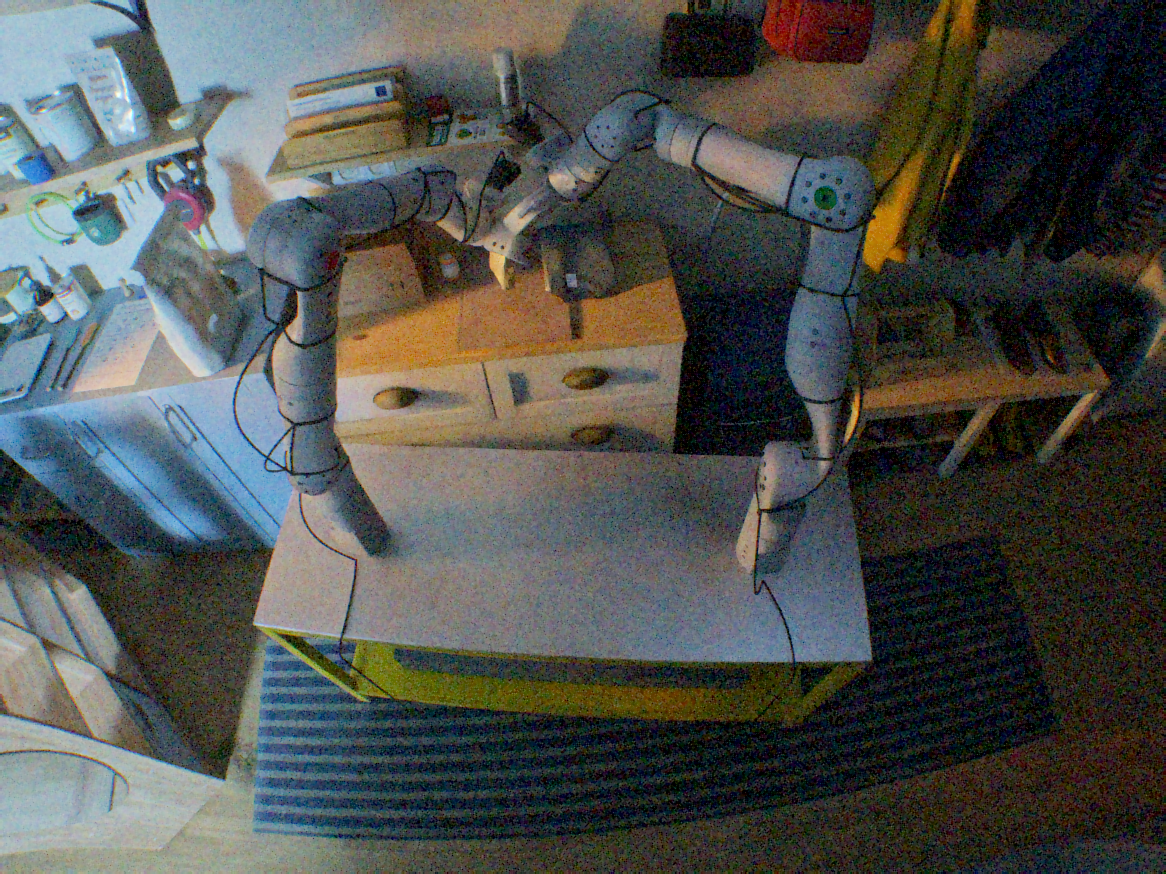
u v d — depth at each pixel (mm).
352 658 1772
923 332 1760
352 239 1463
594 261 1414
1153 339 1758
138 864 1396
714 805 1506
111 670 1659
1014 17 1117
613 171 1441
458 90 1241
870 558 1879
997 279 1791
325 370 854
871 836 1419
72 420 1327
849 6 980
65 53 999
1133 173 1143
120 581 1923
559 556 1232
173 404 1334
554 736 1634
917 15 1131
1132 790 1384
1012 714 1554
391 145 1184
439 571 1223
